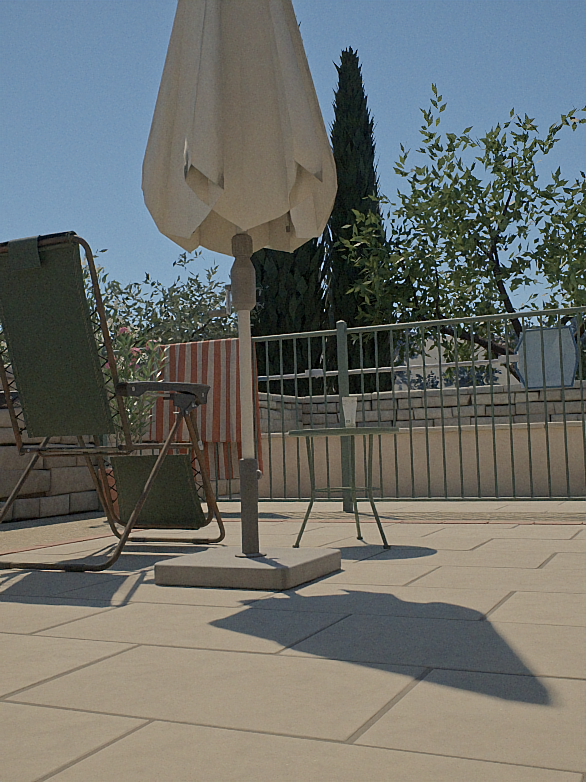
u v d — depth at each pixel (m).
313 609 2.060
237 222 2.505
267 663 1.554
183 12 2.722
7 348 3.121
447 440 6.272
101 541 3.847
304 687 1.389
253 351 5.461
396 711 1.252
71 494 5.663
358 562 2.873
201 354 5.604
